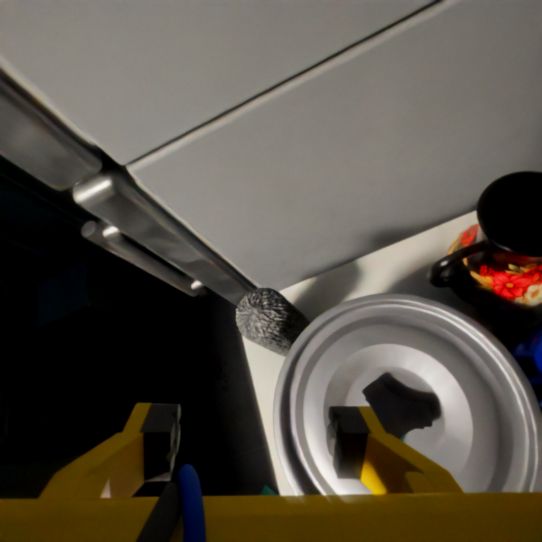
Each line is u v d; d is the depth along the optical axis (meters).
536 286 0.309
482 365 0.273
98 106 0.251
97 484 0.085
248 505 0.075
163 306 1.596
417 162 0.411
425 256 0.422
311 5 0.232
